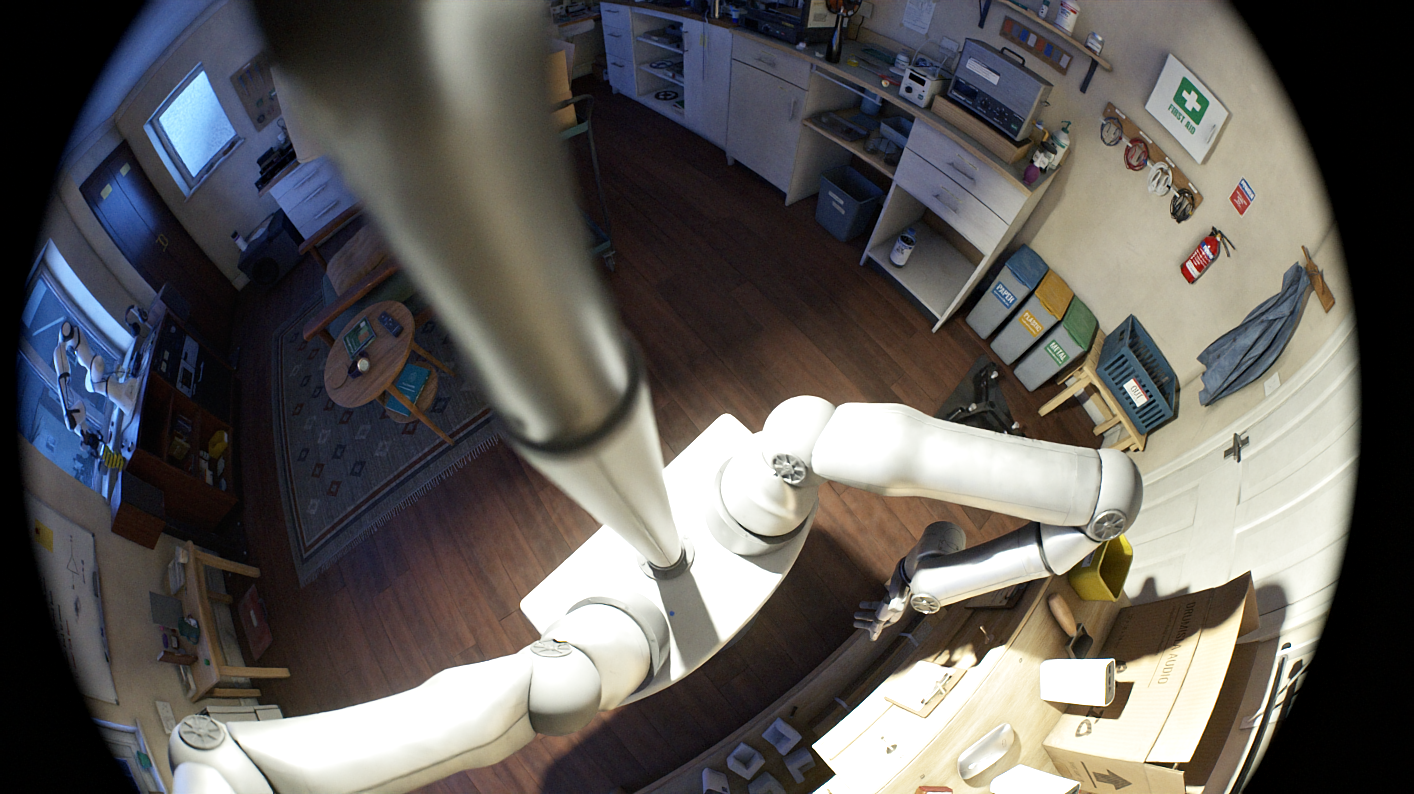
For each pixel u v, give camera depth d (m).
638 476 0.167
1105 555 0.457
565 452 0.118
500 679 0.306
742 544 0.578
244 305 2.045
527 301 0.067
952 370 1.682
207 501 1.103
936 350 1.728
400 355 1.117
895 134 1.539
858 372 1.676
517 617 1.264
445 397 1.634
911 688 0.586
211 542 1.044
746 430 0.697
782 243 2.006
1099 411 1.496
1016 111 0.877
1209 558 0.400
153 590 0.566
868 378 1.663
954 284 1.775
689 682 1.180
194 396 1.160
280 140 1.638
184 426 1.066
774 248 1.989
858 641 1.052
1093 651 0.401
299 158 0.504
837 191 1.805
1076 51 0.690
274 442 1.527
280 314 1.945
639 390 0.127
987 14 0.905
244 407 1.629
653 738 1.089
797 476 0.471
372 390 1.064
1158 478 0.858
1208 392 0.648
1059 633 0.431
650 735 1.094
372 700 1.054
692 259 1.951
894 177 1.439
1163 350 1.013
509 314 0.067
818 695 0.986
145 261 0.841
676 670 0.530
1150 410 1.068
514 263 0.059
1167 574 0.556
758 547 0.572
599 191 1.525
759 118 1.836
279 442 1.528
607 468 0.138
